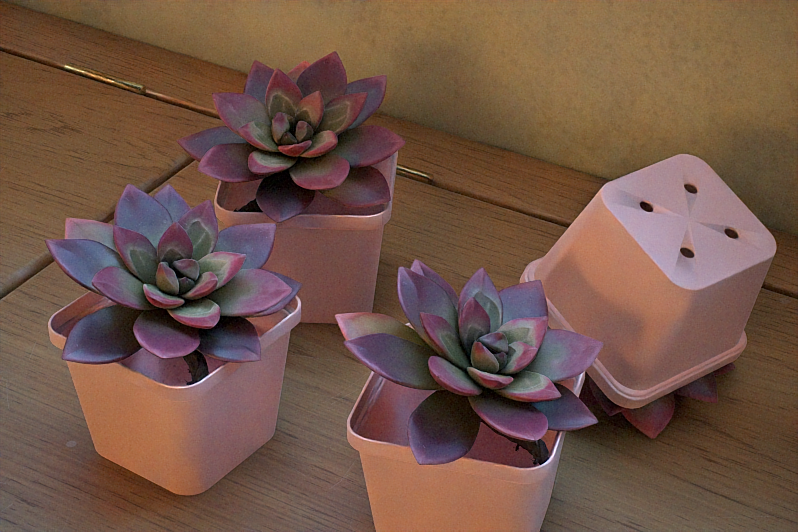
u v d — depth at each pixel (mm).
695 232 794
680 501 801
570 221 994
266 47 1122
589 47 998
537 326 738
